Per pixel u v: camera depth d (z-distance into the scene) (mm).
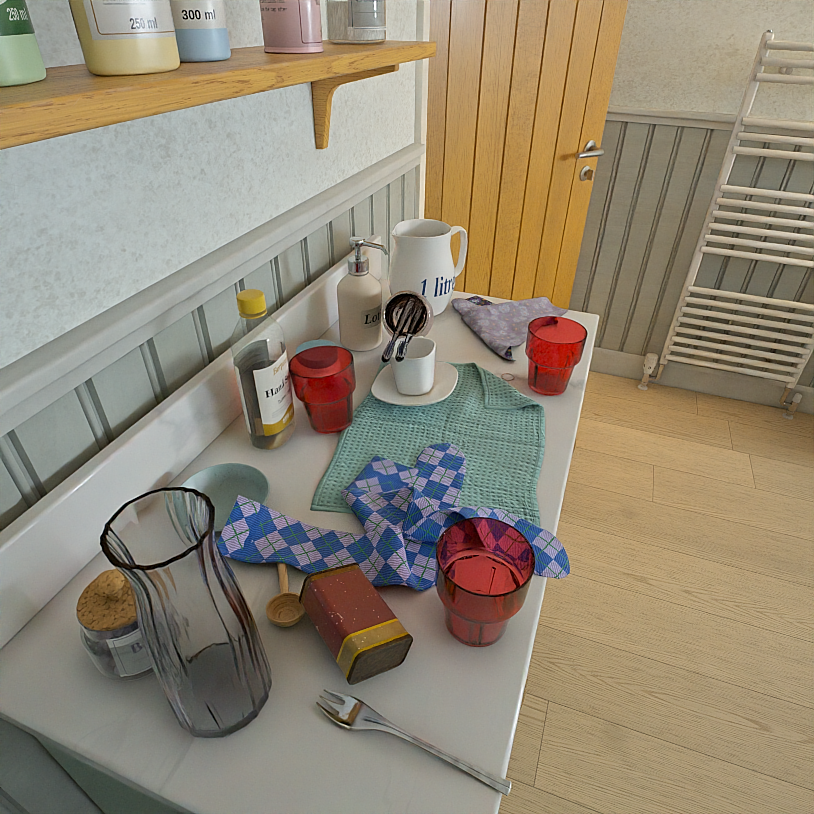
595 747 1195
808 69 1639
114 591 429
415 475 664
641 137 1884
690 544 1656
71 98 315
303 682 463
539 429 742
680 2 1659
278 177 816
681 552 1632
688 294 2046
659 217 2008
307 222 858
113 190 552
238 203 743
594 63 1590
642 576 1561
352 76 813
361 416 760
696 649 1382
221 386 704
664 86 1792
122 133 547
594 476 1893
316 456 695
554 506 631
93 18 372
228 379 715
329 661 479
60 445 543
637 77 1804
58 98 308
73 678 462
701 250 1936
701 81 1749
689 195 1931
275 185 814
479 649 489
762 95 1714
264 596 530
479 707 448
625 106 1850
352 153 1020
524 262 1842
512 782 1139
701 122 1793
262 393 646
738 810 1097
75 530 531
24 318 493
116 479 568
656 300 2173
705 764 1167
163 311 609
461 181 1521
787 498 1816
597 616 1457
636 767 1163
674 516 1747
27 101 294
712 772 1154
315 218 878
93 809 704
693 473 1910
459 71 1349
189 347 693
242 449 704
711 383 2273
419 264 935
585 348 923
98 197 538
